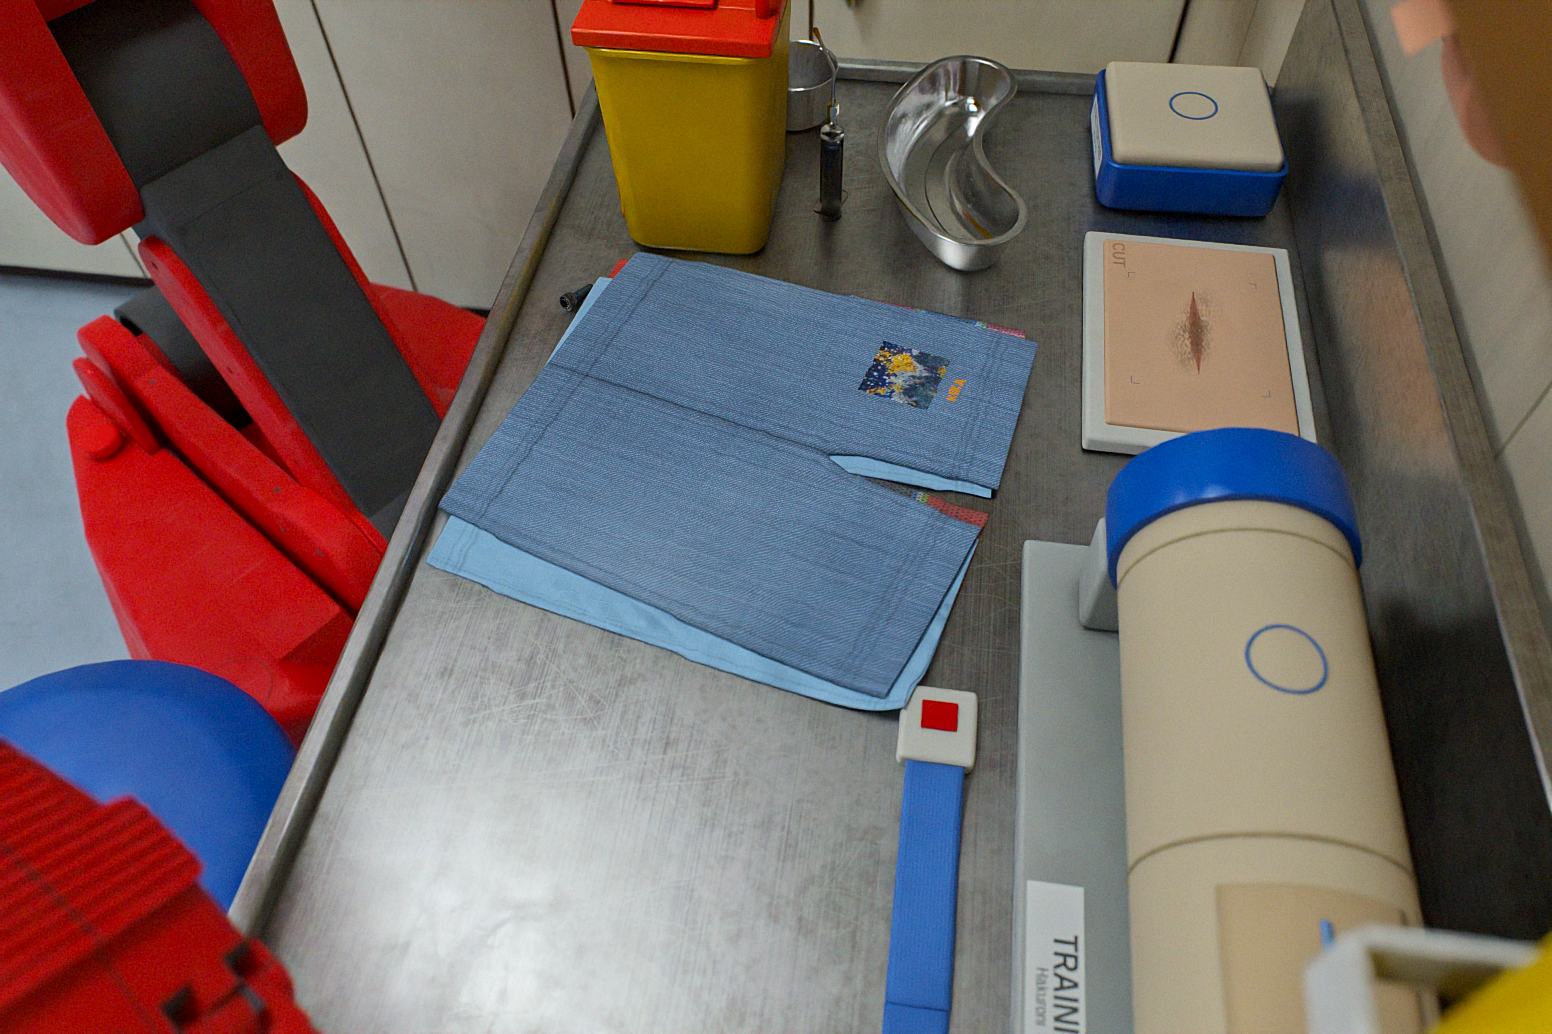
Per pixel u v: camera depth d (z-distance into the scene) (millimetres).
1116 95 728
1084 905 447
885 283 690
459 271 1673
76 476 1168
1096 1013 423
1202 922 350
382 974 451
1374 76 639
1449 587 466
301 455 976
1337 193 642
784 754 505
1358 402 580
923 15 1256
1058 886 452
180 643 1036
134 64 804
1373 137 605
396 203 1587
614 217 733
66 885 245
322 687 1015
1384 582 527
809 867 474
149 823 271
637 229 700
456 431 609
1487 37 172
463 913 465
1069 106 798
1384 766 380
